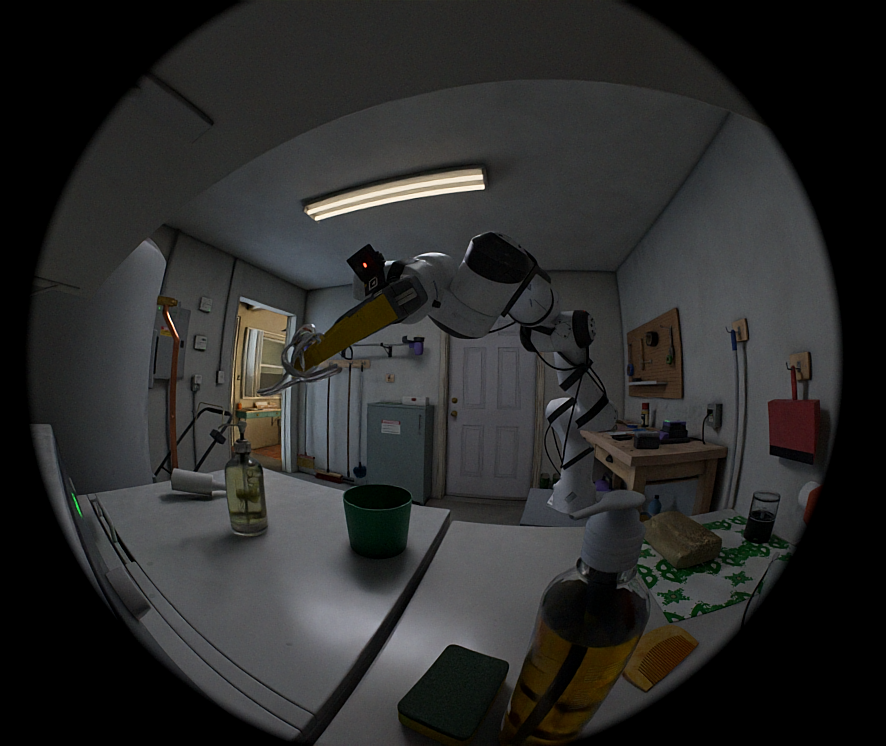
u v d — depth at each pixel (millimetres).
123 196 115
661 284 1600
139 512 310
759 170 476
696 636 123
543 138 1067
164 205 146
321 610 244
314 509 542
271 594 250
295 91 88
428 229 2074
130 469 445
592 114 845
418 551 416
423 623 243
